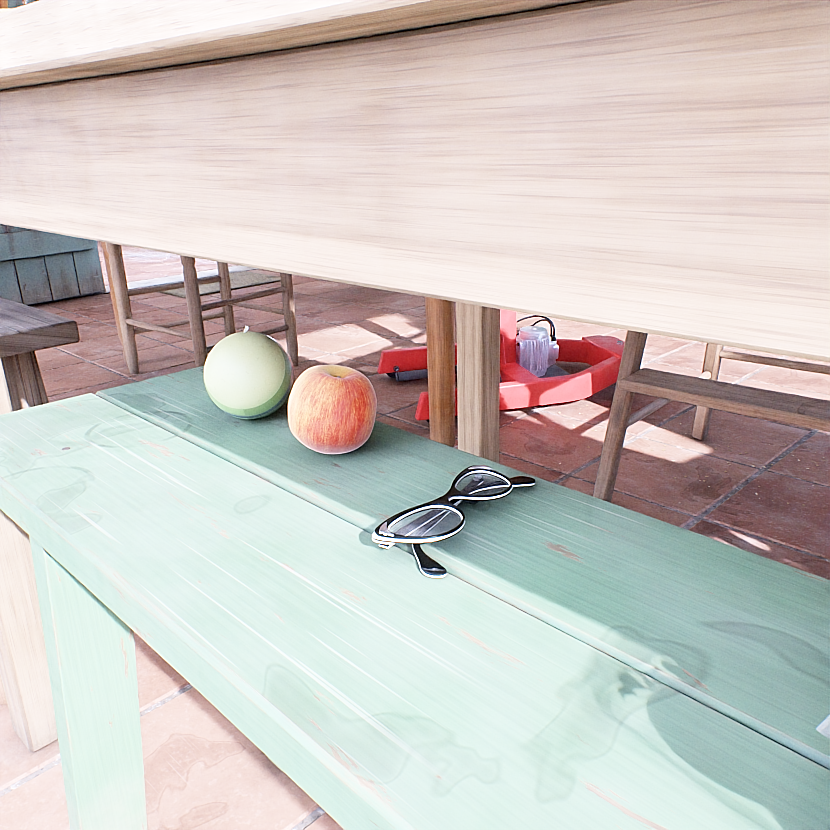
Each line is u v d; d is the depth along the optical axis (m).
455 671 0.363
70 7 0.338
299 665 0.371
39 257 3.417
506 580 0.435
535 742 0.320
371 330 2.877
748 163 0.193
